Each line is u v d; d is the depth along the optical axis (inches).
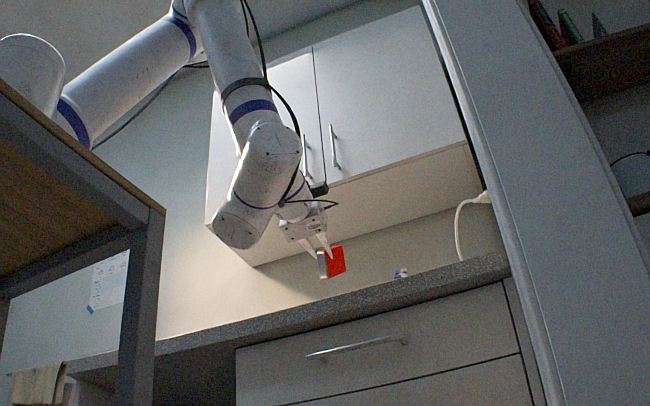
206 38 44.28
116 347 81.34
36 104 30.94
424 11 93.75
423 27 73.11
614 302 19.66
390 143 64.54
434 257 68.34
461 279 38.96
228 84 41.08
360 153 65.56
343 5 102.93
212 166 75.01
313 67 77.63
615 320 19.29
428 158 62.66
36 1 93.03
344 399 39.29
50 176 27.38
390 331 40.74
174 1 50.15
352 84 72.49
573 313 20.15
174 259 86.04
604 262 20.63
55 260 32.69
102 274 91.14
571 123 24.55
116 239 30.51
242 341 44.51
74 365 49.46
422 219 71.92
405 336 38.33
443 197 69.07
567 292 20.67
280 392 41.58
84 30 100.59
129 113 114.58
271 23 104.93
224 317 76.25
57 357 85.50
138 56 45.54
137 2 97.31
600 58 47.60
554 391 19.14
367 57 74.22
